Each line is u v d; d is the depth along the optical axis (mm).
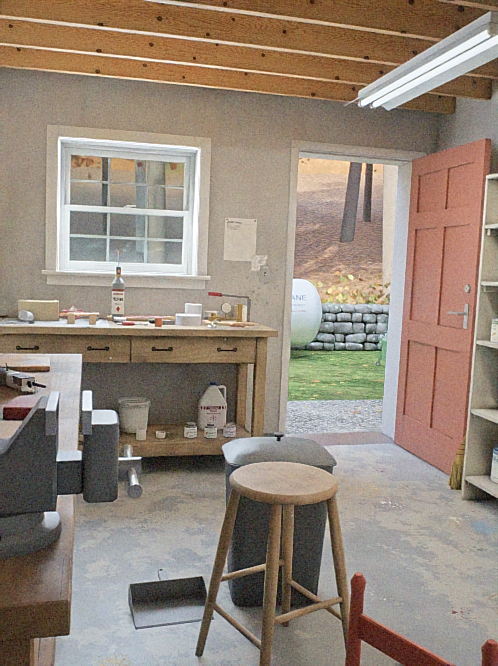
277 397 4487
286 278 4389
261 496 1808
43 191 3967
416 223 4453
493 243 3450
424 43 3362
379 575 2662
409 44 3342
